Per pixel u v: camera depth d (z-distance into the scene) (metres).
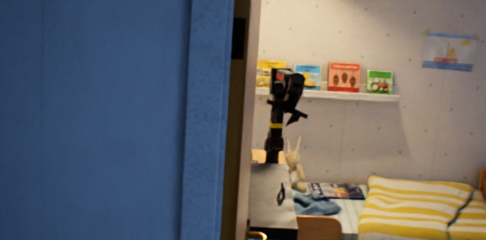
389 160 5.671
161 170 2.004
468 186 5.468
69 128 1.975
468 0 5.407
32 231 2.038
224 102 1.965
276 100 4.071
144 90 1.955
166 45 1.929
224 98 1.962
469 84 5.548
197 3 1.893
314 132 5.615
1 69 1.937
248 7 2.038
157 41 1.927
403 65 5.510
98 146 1.987
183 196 2.007
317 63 5.499
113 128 1.976
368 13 5.422
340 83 5.480
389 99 5.461
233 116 2.106
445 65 5.511
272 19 5.423
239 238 2.462
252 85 2.594
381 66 5.510
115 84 1.950
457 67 5.515
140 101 1.961
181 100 1.962
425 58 5.497
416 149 5.655
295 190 5.520
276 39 5.456
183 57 1.937
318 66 5.485
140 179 2.008
